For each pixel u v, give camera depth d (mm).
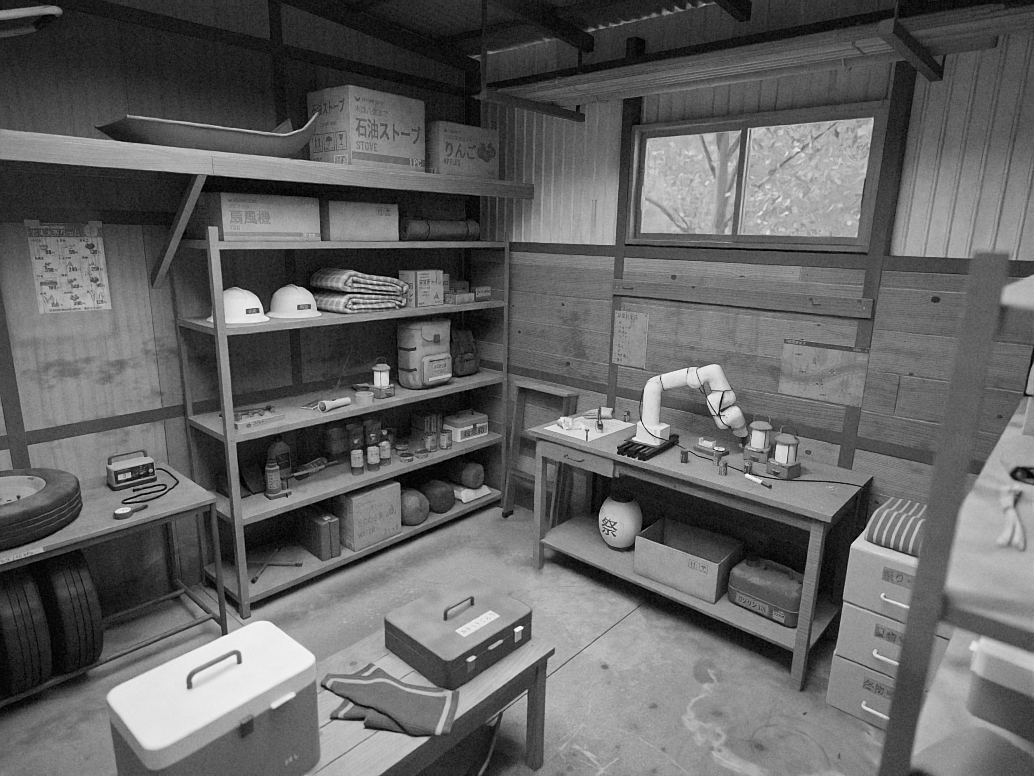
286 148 2786
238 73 3043
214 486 3302
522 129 3935
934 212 2602
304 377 3578
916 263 2588
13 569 2347
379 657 2081
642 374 3533
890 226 2658
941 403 2611
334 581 3378
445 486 3981
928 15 1906
